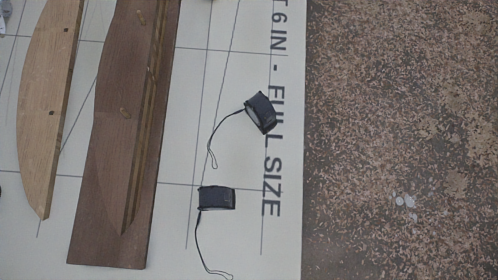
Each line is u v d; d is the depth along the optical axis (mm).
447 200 1472
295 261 637
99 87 619
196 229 648
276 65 743
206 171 679
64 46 726
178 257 636
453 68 1639
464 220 1451
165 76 713
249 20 772
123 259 617
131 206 597
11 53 741
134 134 597
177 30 762
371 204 1463
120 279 624
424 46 1668
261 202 665
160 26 706
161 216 655
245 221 655
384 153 1523
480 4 1737
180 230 649
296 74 738
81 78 728
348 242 1420
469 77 1628
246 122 708
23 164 658
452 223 1447
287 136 701
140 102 612
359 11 1715
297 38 762
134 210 615
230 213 659
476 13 1722
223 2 783
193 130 701
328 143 1531
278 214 660
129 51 639
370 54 1652
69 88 719
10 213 652
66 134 695
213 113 712
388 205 1463
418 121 1566
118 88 619
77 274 626
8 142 689
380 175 1496
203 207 605
